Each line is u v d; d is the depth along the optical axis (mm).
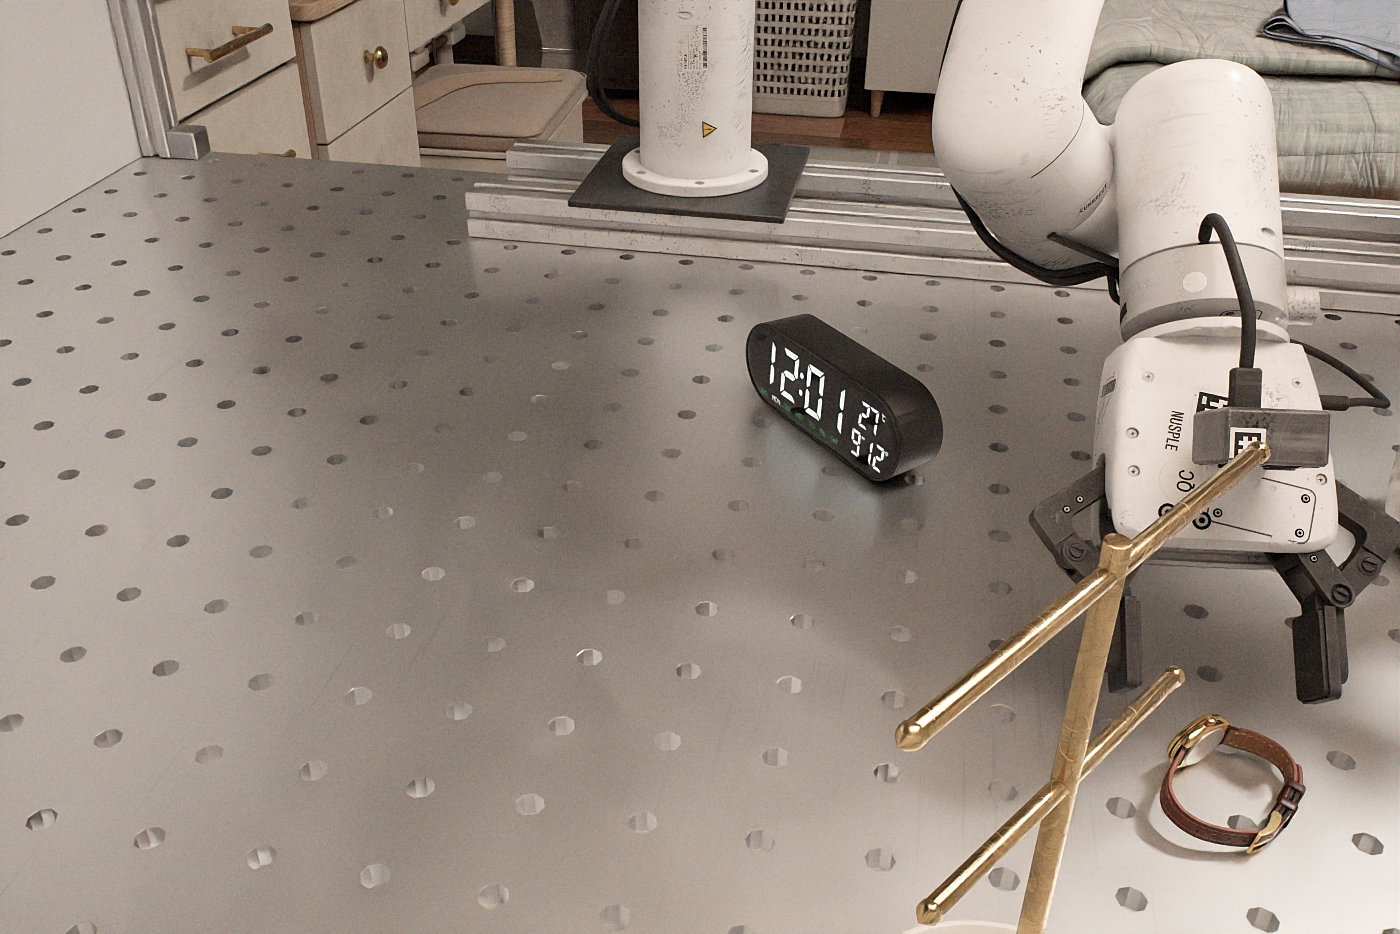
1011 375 904
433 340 944
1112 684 587
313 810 558
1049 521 595
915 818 557
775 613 676
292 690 623
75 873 529
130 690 622
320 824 552
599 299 1006
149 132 1273
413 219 1147
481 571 706
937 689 627
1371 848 554
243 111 1662
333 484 779
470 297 1019
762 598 687
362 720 606
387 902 517
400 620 669
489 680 630
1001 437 832
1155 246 610
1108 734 384
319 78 1867
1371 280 981
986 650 652
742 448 818
